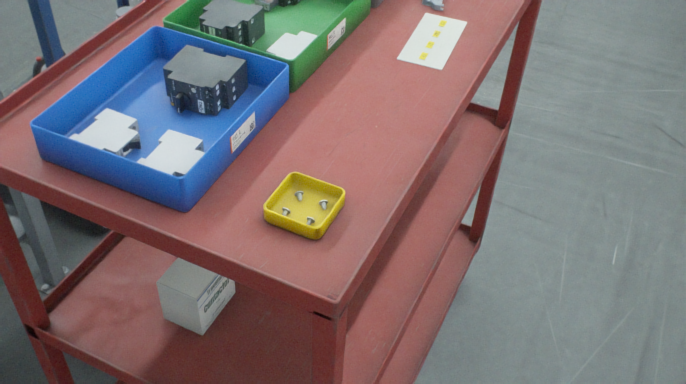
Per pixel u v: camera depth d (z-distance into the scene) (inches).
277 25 44.91
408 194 33.60
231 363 43.86
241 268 29.85
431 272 48.38
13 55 104.14
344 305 29.42
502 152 63.15
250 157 35.95
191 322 44.82
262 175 35.01
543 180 87.48
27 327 44.79
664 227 82.20
